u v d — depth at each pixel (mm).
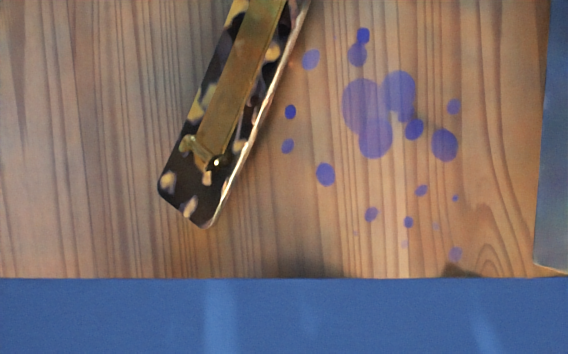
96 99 360
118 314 81
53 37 362
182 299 83
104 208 370
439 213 317
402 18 308
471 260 316
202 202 333
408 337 79
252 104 325
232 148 329
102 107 360
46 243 385
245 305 82
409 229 322
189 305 82
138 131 356
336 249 334
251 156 340
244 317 81
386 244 326
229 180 330
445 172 313
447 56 305
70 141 369
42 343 77
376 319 81
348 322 80
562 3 270
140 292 84
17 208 387
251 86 324
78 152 369
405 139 316
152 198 360
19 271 393
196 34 338
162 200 358
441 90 308
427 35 306
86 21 355
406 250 324
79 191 373
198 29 337
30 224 386
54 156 374
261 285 85
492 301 83
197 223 334
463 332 79
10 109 378
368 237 328
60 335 78
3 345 77
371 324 80
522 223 306
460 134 308
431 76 308
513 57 296
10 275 396
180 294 84
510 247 309
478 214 311
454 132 309
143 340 78
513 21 294
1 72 376
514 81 298
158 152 355
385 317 81
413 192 319
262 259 347
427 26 305
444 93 307
